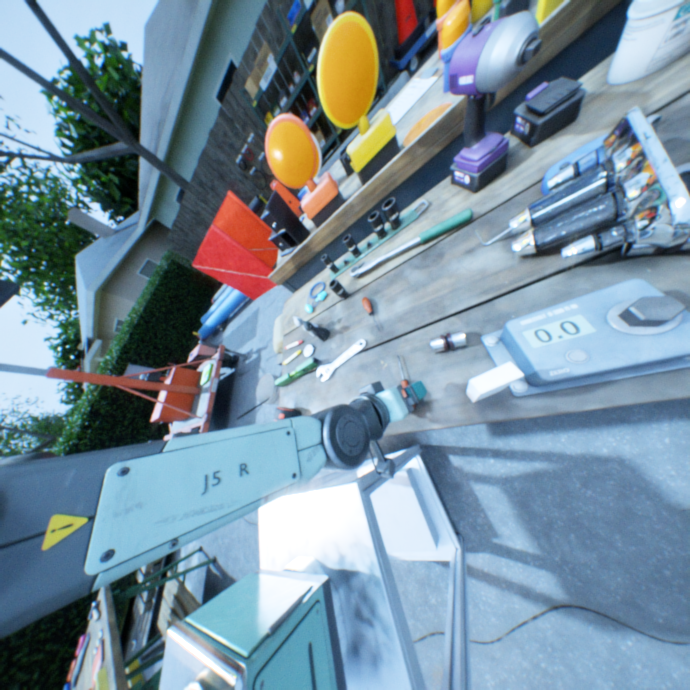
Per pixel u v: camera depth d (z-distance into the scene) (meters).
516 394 0.281
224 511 0.097
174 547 0.082
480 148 0.390
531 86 0.441
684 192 0.175
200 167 3.555
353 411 0.200
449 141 0.517
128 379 1.880
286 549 0.442
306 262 0.854
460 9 0.436
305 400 0.601
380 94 2.901
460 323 0.378
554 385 0.258
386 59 2.668
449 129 0.494
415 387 0.298
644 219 0.201
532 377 0.253
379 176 0.581
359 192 0.617
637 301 0.185
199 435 0.110
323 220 0.771
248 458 0.117
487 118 0.488
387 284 0.539
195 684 0.203
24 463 0.068
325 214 0.748
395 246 0.567
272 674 0.196
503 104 0.466
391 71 2.773
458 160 0.435
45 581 0.058
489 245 0.388
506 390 0.298
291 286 0.991
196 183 3.774
